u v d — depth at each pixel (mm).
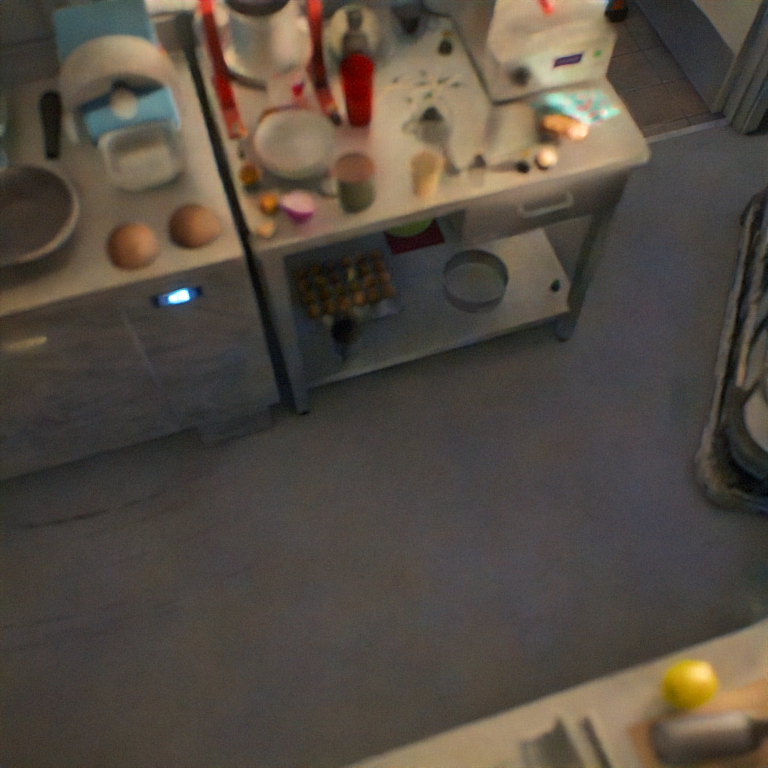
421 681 2305
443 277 2606
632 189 3126
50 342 1943
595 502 2550
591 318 2859
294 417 2680
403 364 2773
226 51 1970
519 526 2513
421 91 2082
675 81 3391
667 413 2691
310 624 2376
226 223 1904
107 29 1836
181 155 1913
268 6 1946
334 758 2214
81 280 1829
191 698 2283
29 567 2450
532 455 2621
